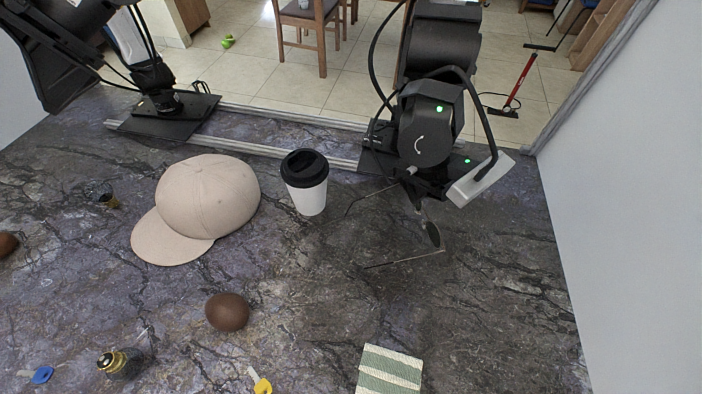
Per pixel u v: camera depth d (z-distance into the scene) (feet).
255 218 1.991
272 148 2.309
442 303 1.666
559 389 1.425
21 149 2.351
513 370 1.470
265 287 1.705
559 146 2.084
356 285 1.721
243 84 8.100
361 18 10.794
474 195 1.068
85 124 2.547
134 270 1.755
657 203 1.268
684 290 1.098
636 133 1.445
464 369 1.470
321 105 7.580
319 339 1.542
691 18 1.269
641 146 1.402
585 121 1.850
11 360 1.462
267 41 9.616
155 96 2.307
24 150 2.345
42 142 2.403
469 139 6.879
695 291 1.060
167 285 1.703
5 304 1.625
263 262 1.799
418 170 1.305
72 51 1.133
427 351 1.516
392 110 1.877
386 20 1.651
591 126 1.785
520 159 2.371
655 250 1.238
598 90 1.782
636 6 1.526
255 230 1.934
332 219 1.996
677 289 1.123
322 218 1.999
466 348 1.527
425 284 1.731
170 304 1.639
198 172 1.737
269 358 1.485
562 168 2.000
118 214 1.993
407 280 1.744
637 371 1.219
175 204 1.644
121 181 2.168
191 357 1.483
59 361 1.463
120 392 1.390
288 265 1.790
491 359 1.498
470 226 1.979
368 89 8.049
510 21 10.839
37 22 1.061
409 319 1.610
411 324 1.595
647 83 1.435
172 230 1.823
